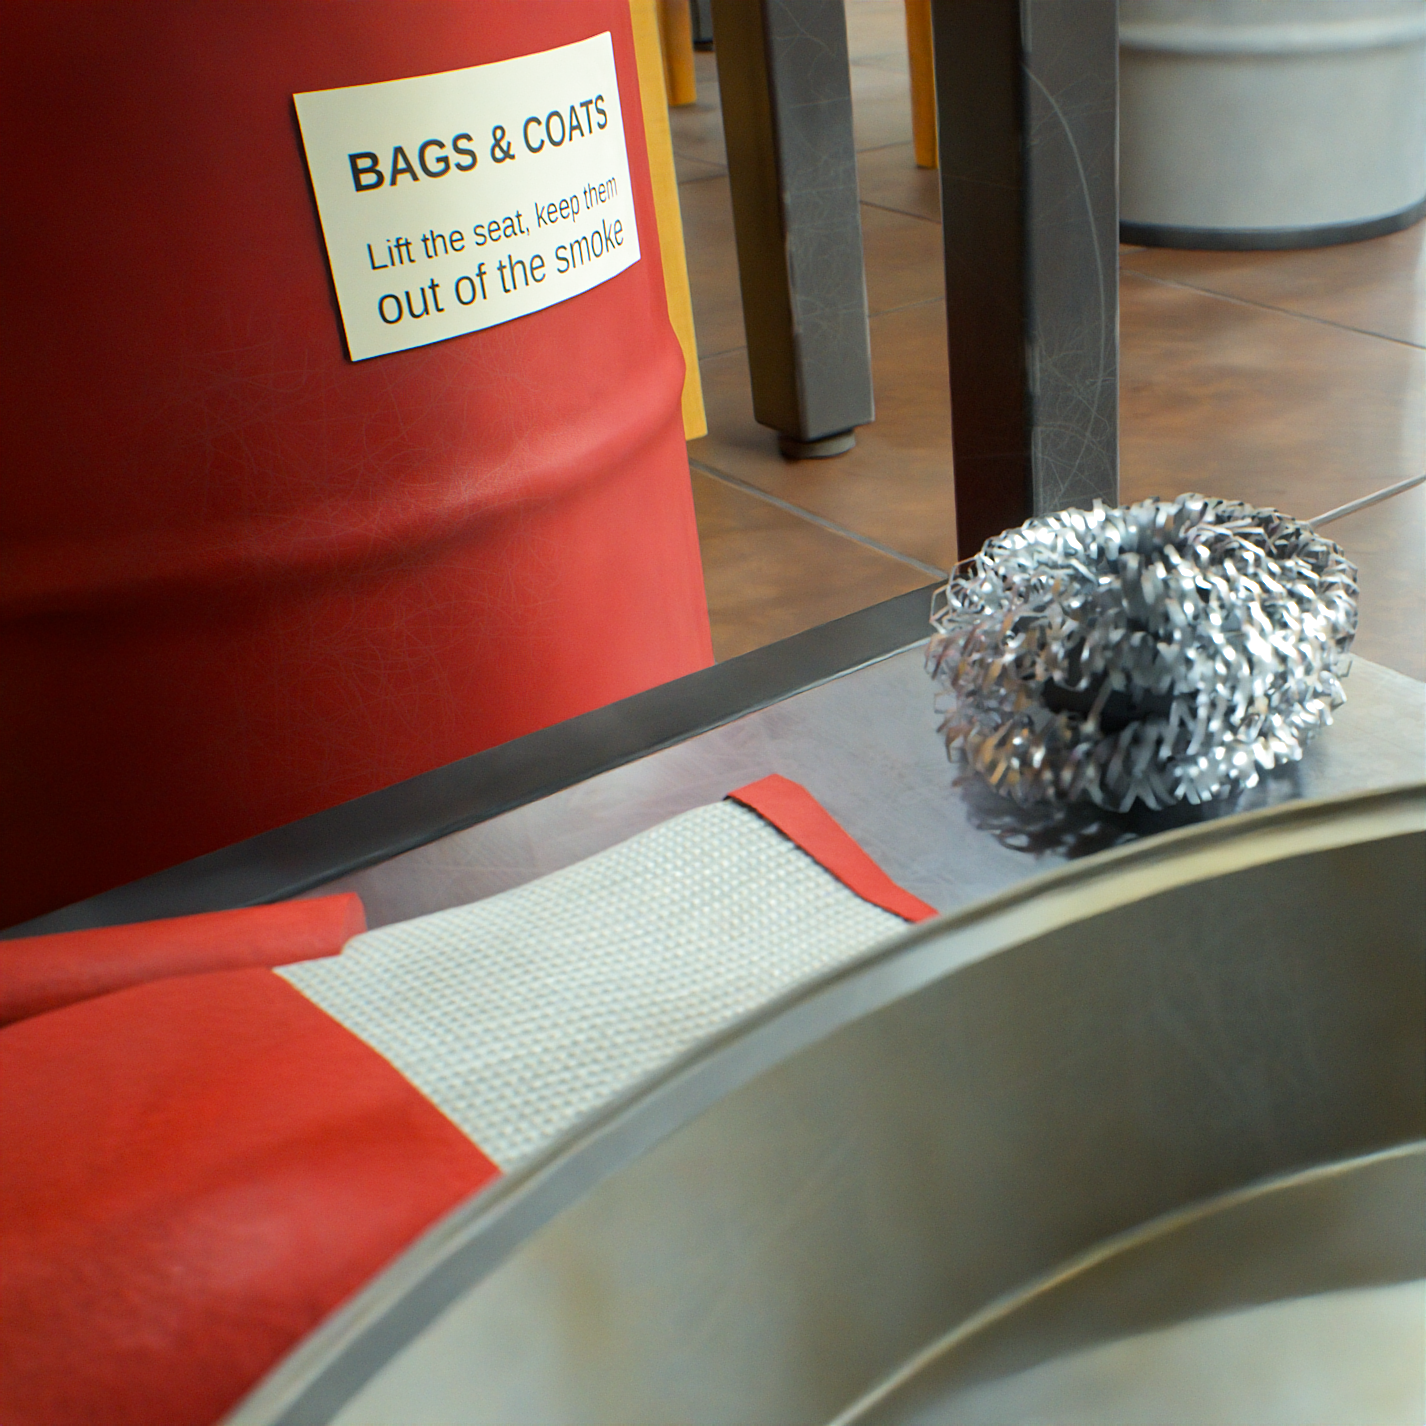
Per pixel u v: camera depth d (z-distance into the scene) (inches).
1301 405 36.77
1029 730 11.98
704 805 12.39
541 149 17.76
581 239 18.60
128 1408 7.17
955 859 11.79
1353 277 45.45
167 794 17.57
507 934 10.19
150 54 14.75
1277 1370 8.00
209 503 16.48
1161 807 11.90
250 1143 8.42
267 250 15.86
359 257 16.38
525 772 12.94
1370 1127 9.16
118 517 16.21
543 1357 6.41
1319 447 34.60
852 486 32.84
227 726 17.48
